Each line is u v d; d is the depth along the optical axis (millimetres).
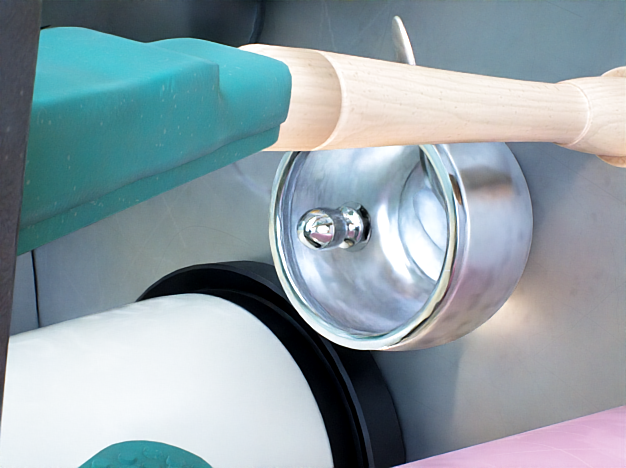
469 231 386
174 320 472
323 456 463
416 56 468
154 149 123
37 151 103
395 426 479
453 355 463
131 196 123
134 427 415
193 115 130
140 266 591
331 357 478
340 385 485
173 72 125
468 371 459
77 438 400
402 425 482
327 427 468
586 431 302
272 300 505
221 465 430
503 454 274
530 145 434
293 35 512
